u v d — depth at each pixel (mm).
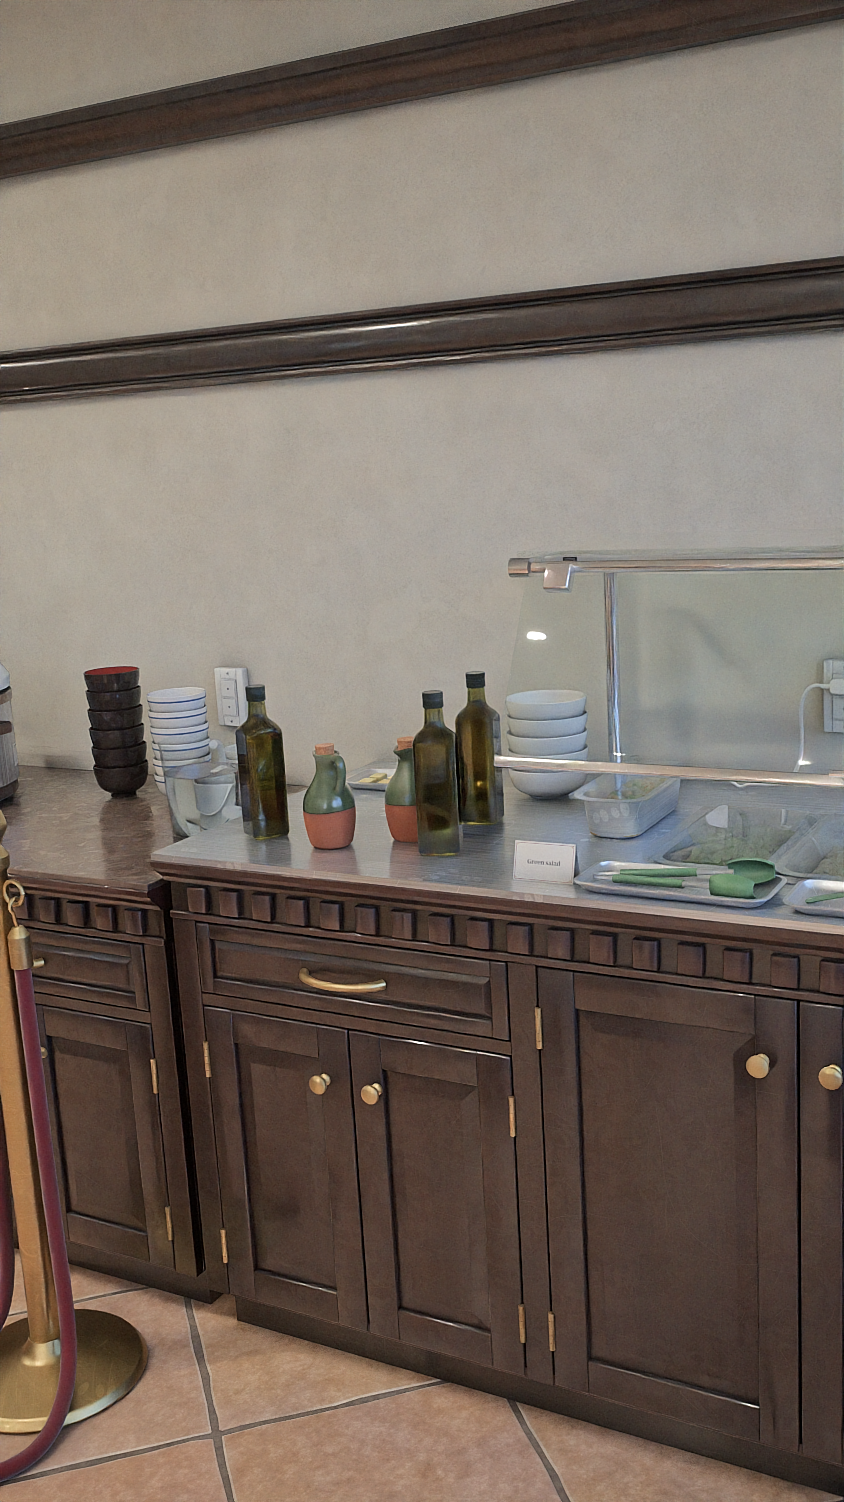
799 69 2242
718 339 2370
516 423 2586
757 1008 1872
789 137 2269
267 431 2840
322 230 2694
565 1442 2156
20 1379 2319
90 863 2465
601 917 1922
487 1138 2116
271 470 2854
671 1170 1983
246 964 2271
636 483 2501
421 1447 2163
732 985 1879
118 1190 2543
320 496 2812
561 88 2426
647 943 1922
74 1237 2620
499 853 2164
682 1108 1955
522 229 2508
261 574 2916
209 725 3057
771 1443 1991
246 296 2801
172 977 2395
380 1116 2203
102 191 2913
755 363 2364
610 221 2431
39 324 3059
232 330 2808
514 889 1984
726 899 1844
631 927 1918
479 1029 2084
